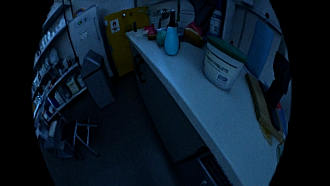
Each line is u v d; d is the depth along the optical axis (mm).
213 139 101
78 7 594
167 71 211
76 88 1227
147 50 313
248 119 105
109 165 673
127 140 911
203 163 173
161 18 567
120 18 1041
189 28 187
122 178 608
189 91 165
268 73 172
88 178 464
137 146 872
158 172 690
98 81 941
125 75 1792
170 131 405
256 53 162
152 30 378
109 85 1152
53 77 712
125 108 1222
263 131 71
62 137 344
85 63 697
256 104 111
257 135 75
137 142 904
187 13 416
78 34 677
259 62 158
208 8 141
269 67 155
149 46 344
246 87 170
